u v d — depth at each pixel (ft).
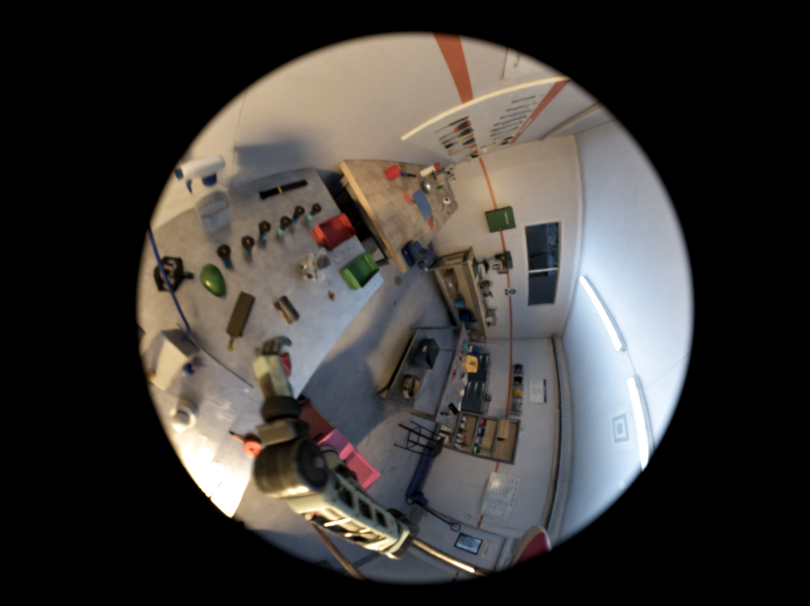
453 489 6.450
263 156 0.686
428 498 6.394
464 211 7.699
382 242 2.832
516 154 4.509
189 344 0.473
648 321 1.864
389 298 6.739
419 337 7.362
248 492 1.189
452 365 5.060
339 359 4.513
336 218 1.788
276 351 0.631
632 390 2.004
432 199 4.363
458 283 10.860
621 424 2.099
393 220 2.656
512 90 0.728
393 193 2.686
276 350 0.634
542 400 8.331
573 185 4.151
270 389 0.524
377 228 2.429
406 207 3.055
